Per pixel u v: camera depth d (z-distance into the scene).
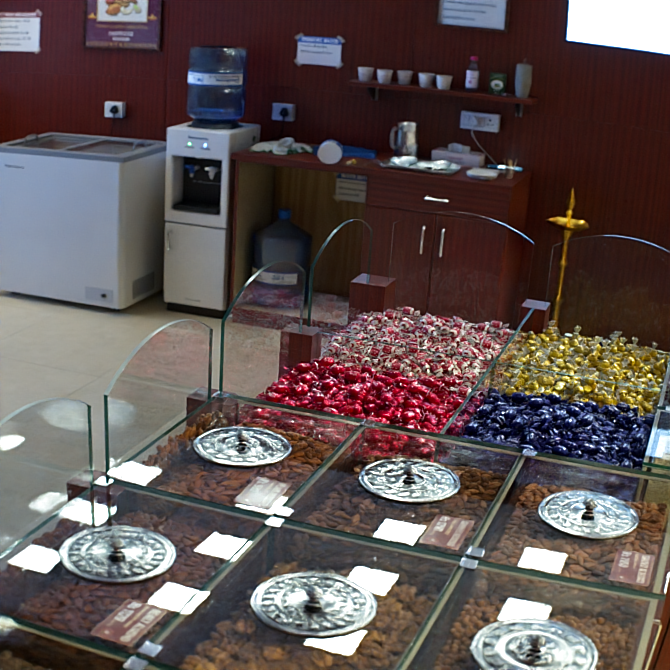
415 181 4.607
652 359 2.664
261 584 1.483
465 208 4.568
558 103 4.679
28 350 4.780
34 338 4.929
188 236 5.165
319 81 5.063
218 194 5.152
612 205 4.756
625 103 4.561
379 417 2.183
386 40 4.867
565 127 4.708
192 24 5.189
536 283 5.030
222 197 5.025
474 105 4.830
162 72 5.345
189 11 5.168
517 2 4.572
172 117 5.417
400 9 4.785
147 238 5.320
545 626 1.399
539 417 2.175
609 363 2.472
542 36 4.590
